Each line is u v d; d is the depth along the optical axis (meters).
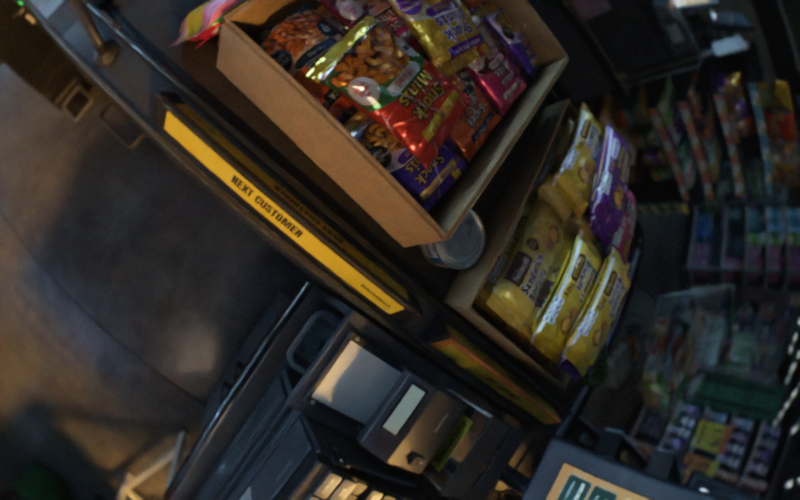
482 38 0.330
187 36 0.255
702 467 1.543
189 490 0.447
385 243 0.420
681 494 0.182
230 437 0.492
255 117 0.346
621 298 0.442
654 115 1.083
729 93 0.686
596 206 0.413
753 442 1.302
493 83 0.373
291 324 0.545
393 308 0.391
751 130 0.764
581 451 0.312
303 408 0.377
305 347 0.550
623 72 1.022
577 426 0.749
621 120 1.326
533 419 0.548
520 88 0.410
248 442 0.420
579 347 0.408
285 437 0.370
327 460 0.303
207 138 0.283
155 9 0.272
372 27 0.273
